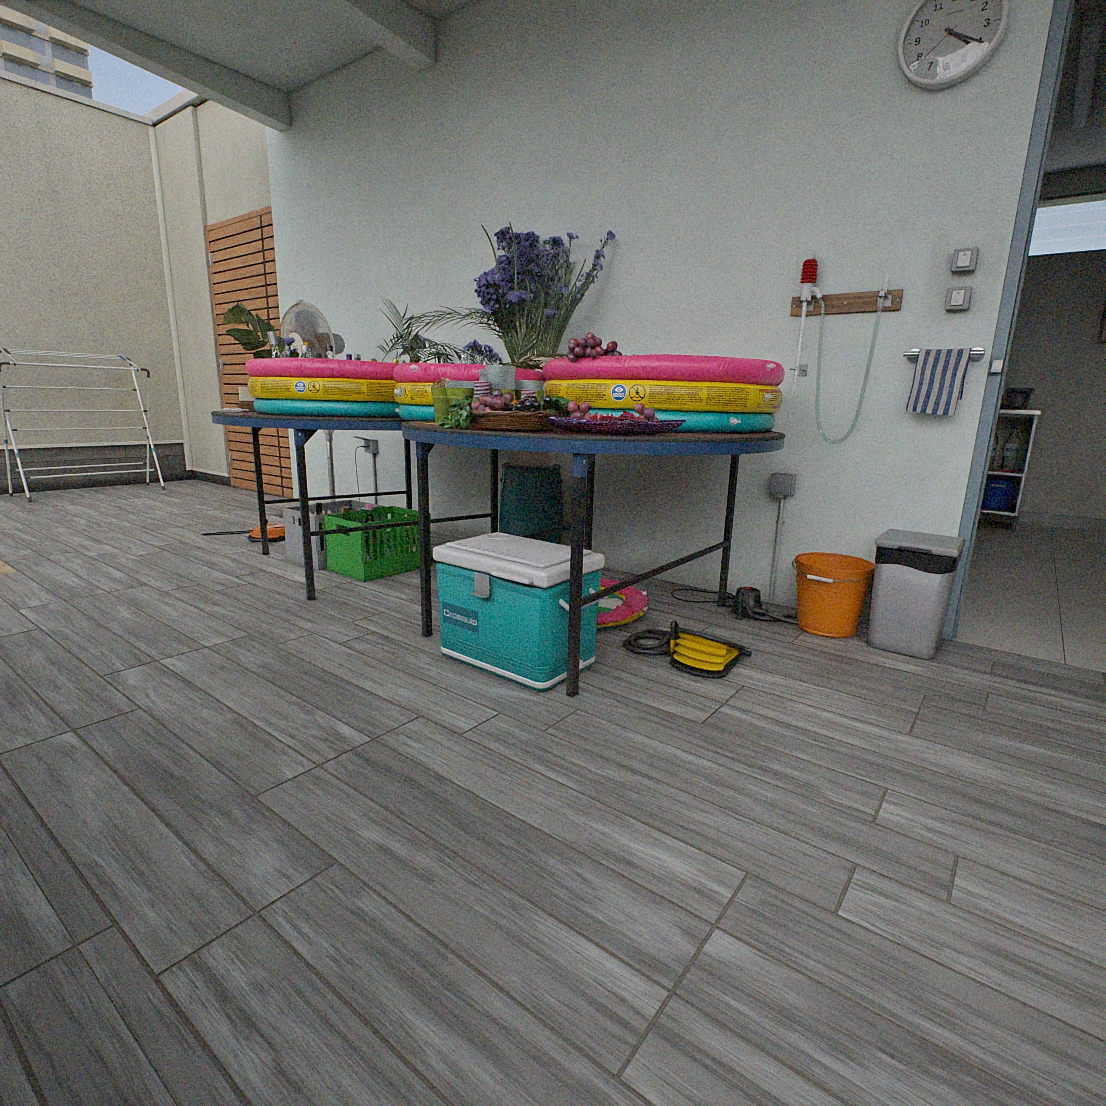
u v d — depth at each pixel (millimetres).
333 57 3594
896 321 2213
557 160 2928
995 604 2746
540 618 1735
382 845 1166
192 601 2491
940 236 2091
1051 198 4384
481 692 1788
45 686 1745
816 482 2479
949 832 1245
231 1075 762
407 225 3601
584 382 1962
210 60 3655
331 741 1512
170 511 4339
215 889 1050
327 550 2964
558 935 980
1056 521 4665
